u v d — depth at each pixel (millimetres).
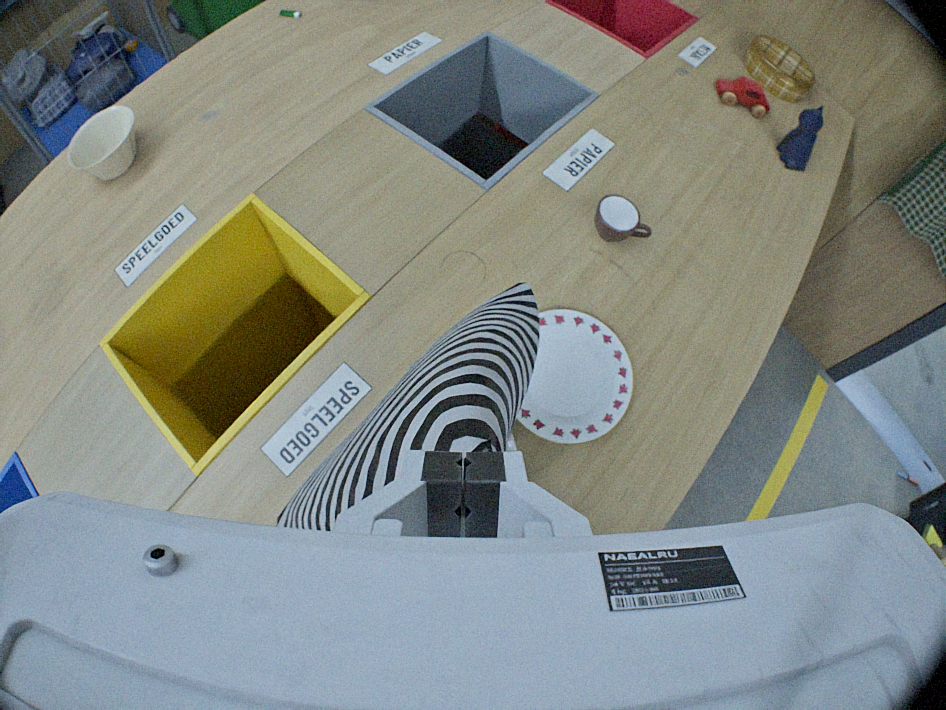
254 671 55
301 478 578
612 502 584
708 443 612
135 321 645
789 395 1575
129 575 68
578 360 634
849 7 685
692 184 749
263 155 727
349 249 677
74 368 603
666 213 724
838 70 843
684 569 73
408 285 663
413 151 736
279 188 707
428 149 736
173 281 666
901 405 1585
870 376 1619
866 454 1511
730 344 659
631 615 65
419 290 661
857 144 949
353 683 55
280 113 758
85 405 588
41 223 682
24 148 1836
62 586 62
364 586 73
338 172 719
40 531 73
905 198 894
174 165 720
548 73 827
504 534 119
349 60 807
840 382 1598
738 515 1434
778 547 74
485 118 1890
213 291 765
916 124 750
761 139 807
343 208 698
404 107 831
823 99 894
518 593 71
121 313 634
